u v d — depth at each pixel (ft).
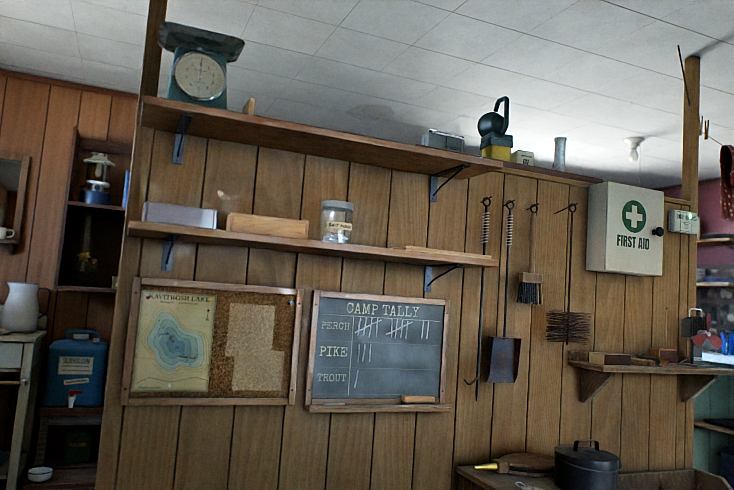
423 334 5.735
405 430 5.637
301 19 7.340
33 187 10.019
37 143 10.082
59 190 10.171
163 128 4.857
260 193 5.225
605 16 6.722
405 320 5.668
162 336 4.797
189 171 4.993
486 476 5.510
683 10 6.468
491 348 5.883
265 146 5.214
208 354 4.930
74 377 9.223
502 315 6.152
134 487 4.682
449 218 5.969
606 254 6.364
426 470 5.699
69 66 9.578
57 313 10.047
